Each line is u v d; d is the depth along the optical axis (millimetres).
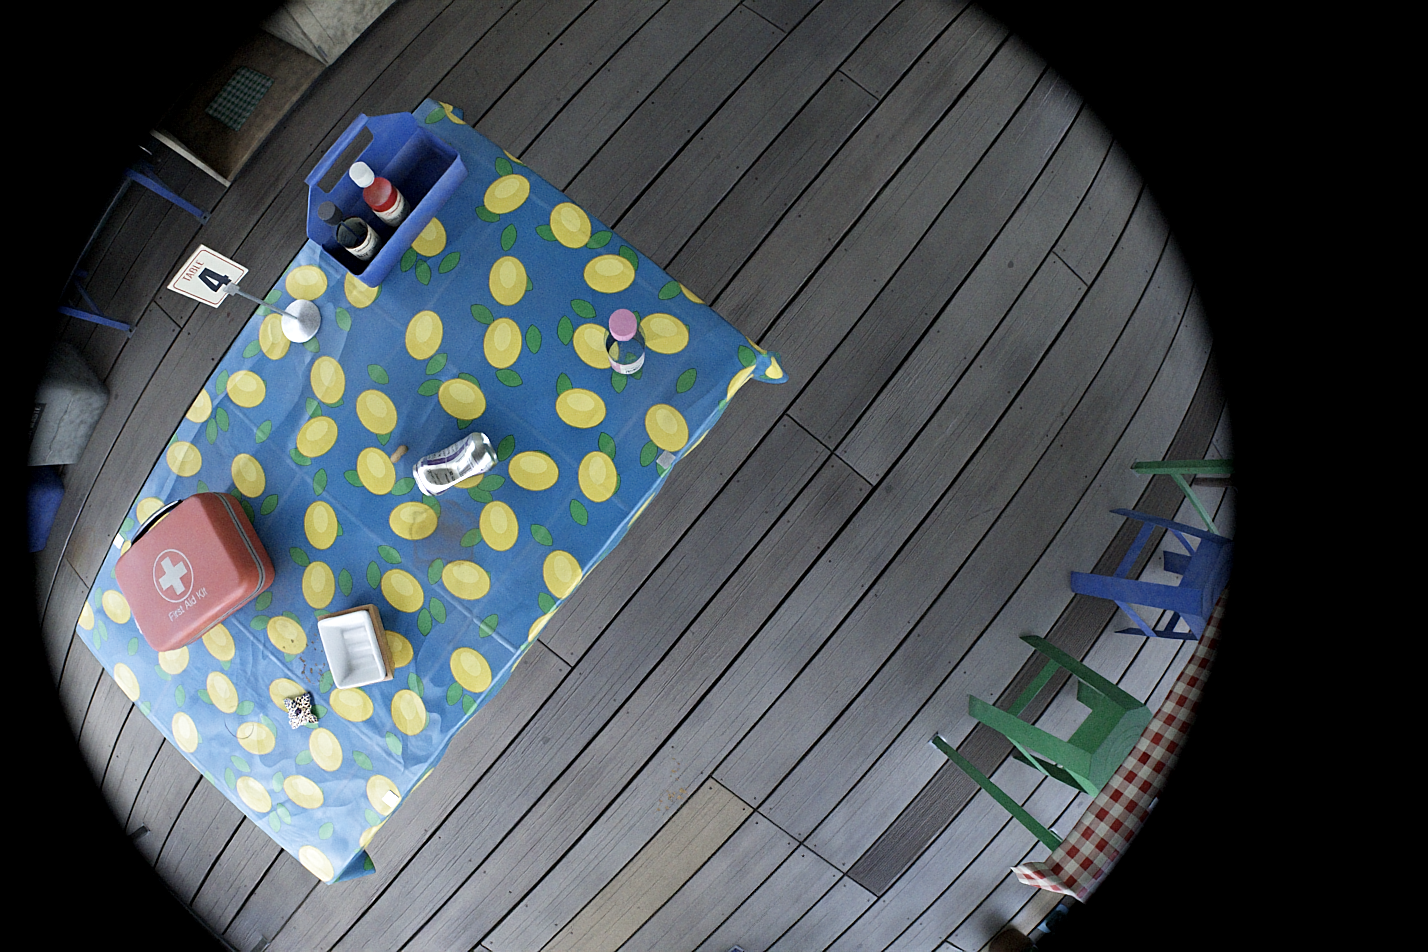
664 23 1513
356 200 761
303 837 853
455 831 1609
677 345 813
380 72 1536
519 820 1621
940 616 1555
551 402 820
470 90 1533
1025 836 1573
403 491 829
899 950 1595
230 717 848
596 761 1590
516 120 1533
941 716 1565
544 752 1593
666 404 816
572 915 1610
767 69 1512
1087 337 1517
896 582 1556
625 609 1574
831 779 1577
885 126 1512
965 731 1565
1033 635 1548
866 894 1589
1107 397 1523
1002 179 1507
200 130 1471
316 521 833
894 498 1547
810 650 1566
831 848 1586
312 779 848
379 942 1631
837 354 1537
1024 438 1533
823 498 1552
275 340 826
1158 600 1237
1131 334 1514
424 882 1618
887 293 1528
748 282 1537
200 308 1571
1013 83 1493
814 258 1531
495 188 811
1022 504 1540
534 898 1611
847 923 1594
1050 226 1508
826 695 1571
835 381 1540
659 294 811
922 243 1520
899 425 1541
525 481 825
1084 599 1546
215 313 1571
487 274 815
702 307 810
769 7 1506
